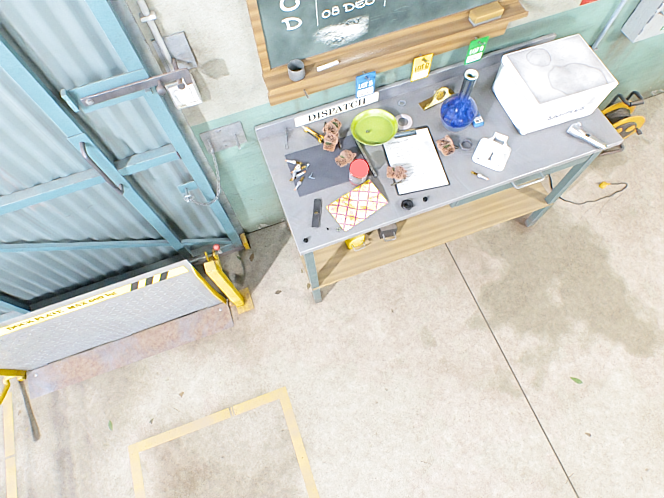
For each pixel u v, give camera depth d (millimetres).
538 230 2623
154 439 2243
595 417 2194
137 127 1597
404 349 2373
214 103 1673
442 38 1644
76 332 2113
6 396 2364
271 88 1591
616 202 2676
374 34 1618
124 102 1465
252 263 2618
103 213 1972
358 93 1823
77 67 1292
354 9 1489
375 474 2135
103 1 1112
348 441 2200
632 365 2287
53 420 2303
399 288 2514
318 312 2478
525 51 1795
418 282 2524
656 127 2886
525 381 2279
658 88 2921
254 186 2271
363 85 1791
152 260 2515
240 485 2141
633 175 2747
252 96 1709
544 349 2340
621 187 2716
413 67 1801
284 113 1859
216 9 1340
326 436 2214
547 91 1705
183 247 2382
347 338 2410
